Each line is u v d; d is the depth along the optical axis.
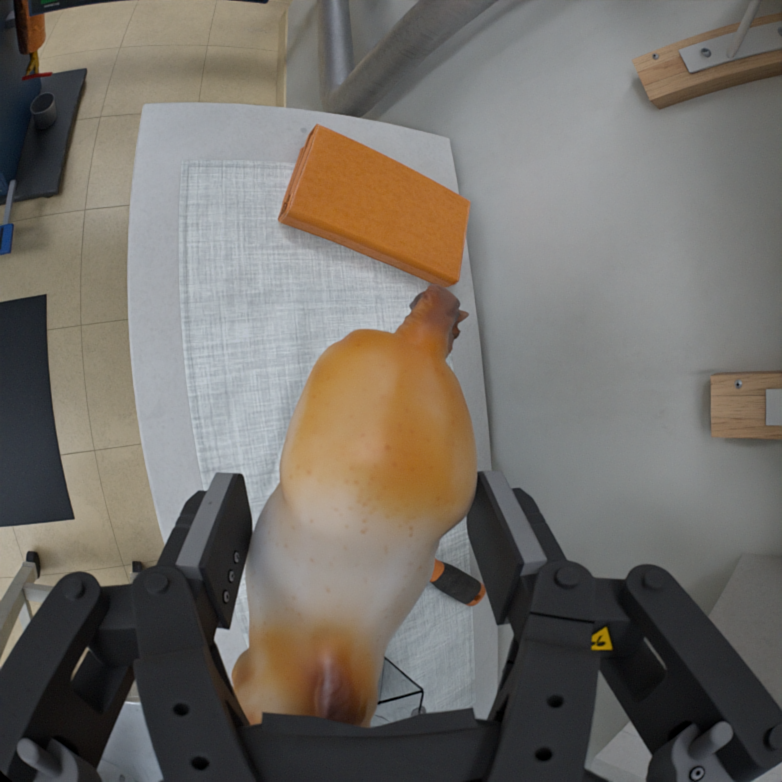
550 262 0.404
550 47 0.332
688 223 0.270
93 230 0.808
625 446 0.354
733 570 0.250
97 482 0.813
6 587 0.618
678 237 0.281
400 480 0.091
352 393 0.098
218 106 0.319
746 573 0.215
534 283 0.426
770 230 0.207
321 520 0.089
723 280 0.253
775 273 0.211
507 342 0.471
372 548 0.089
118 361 0.856
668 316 0.303
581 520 0.402
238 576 0.092
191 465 0.313
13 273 0.687
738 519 0.252
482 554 0.100
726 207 0.236
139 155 0.283
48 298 0.749
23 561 0.666
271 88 1.051
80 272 0.796
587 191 0.349
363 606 0.088
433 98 0.508
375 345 0.109
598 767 0.114
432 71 0.497
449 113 0.488
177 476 0.306
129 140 0.836
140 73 0.821
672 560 0.307
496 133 0.430
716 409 0.255
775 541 0.217
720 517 0.267
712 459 0.276
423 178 0.406
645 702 0.053
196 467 0.315
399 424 0.095
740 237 0.232
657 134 0.271
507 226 0.445
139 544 0.857
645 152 0.287
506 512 0.092
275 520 0.095
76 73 0.662
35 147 0.638
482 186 0.466
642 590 0.065
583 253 0.368
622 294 0.340
